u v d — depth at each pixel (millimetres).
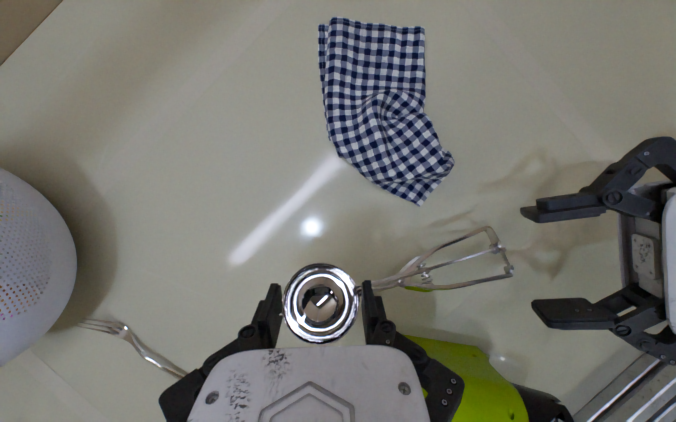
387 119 308
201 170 321
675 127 326
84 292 329
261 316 161
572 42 318
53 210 279
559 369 343
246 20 311
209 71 314
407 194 320
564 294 337
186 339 334
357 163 300
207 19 311
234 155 321
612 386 340
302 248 329
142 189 322
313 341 186
